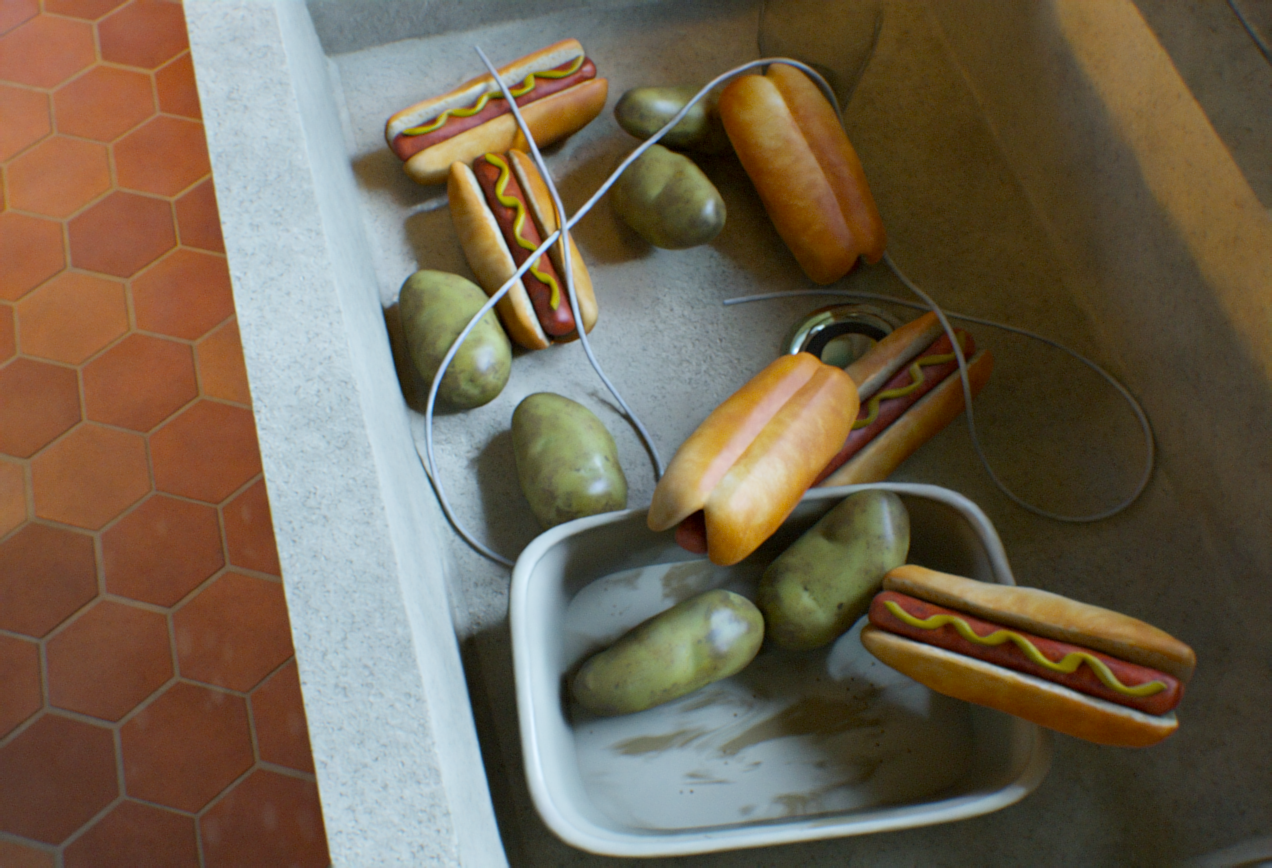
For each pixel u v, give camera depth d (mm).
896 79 883
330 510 543
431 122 813
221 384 1591
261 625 1447
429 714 503
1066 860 647
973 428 730
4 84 1820
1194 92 641
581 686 654
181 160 1753
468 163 819
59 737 1392
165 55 1840
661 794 657
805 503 681
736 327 793
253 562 1483
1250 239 624
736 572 711
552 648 675
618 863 649
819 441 651
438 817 484
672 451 755
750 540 616
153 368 1602
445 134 814
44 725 1399
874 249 772
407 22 884
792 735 670
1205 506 723
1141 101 685
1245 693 685
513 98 823
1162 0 670
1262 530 676
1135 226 721
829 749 666
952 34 885
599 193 788
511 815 659
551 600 683
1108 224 749
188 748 1385
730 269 813
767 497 619
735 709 676
